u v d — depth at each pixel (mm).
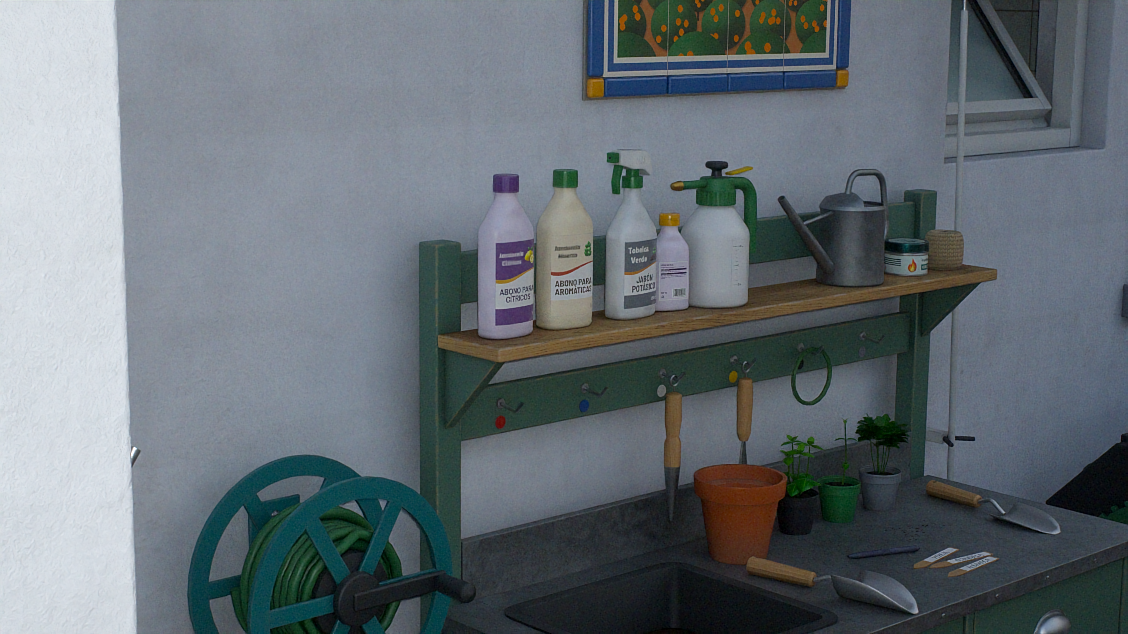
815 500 3254
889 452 3582
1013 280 3926
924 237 3564
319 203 2692
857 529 3300
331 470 2707
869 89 3509
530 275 2753
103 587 950
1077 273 4091
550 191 2995
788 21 3309
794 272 3436
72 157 904
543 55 2943
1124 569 3296
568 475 3113
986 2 4205
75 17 895
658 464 3259
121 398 942
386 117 2751
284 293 2672
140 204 2494
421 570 2873
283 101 2625
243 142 2590
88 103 906
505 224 2707
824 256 3232
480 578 2903
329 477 2706
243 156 2593
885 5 3506
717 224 3001
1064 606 3181
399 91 2761
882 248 3268
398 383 2838
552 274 2793
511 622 2798
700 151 3219
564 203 2790
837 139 3466
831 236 3252
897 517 3378
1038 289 3995
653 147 3140
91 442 934
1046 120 4206
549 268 2793
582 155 3031
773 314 3065
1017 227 3908
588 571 3047
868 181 3546
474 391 2747
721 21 3192
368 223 2757
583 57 2998
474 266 2825
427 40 2783
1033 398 4042
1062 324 4079
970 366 3863
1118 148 4133
